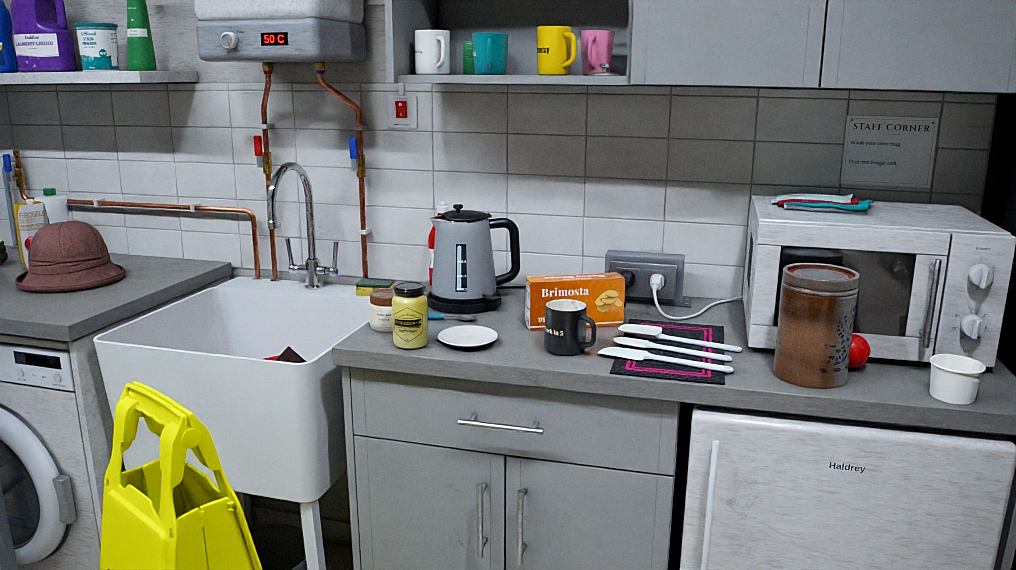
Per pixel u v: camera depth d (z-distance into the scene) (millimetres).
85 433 1773
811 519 1382
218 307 2159
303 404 1614
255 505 2490
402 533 1659
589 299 1681
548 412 1500
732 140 1838
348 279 2197
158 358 1671
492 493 1576
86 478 1817
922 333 1428
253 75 2117
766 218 1509
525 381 1474
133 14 1991
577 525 1545
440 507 1617
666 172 1896
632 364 1477
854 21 1445
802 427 1348
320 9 1745
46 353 1747
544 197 1988
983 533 1308
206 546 1173
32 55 2102
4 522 1818
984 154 1703
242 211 2187
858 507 1354
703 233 1907
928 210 1623
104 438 1824
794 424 1355
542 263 2033
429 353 1537
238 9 1769
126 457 1789
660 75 1560
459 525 1616
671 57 1546
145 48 2016
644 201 1925
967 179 1724
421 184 2064
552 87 1913
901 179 1755
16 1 2074
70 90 2277
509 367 1475
